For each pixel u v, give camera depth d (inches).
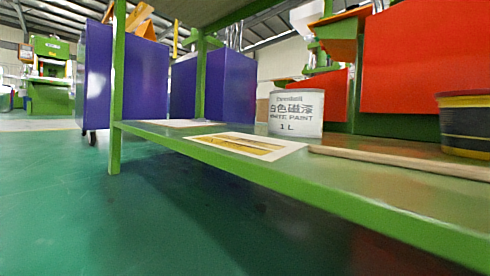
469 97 8.83
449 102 9.63
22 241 11.57
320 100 14.00
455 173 5.92
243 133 15.40
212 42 59.94
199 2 26.69
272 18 464.02
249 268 10.25
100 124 37.98
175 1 26.68
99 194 18.06
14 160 27.50
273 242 12.37
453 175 5.95
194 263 10.43
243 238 12.64
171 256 10.86
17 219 13.72
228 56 46.26
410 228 3.66
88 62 35.89
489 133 8.33
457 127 9.30
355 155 7.69
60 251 10.90
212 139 11.45
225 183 22.01
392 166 6.99
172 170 25.86
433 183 5.34
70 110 143.54
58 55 134.60
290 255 11.30
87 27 35.49
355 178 5.50
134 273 9.66
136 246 11.53
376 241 12.87
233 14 28.83
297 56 514.16
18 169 23.90
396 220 3.81
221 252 11.32
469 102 8.87
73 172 23.61
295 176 5.49
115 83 22.93
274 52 569.55
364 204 4.21
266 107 140.30
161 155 33.75
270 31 533.81
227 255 11.10
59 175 22.44
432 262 11.19
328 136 15.67
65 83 129.40
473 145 8.77
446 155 9.51
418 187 4.98
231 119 48.54
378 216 4.03
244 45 632.95
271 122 16.41
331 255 11.43
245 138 12.52
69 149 35.49
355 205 4.34
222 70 46.19
